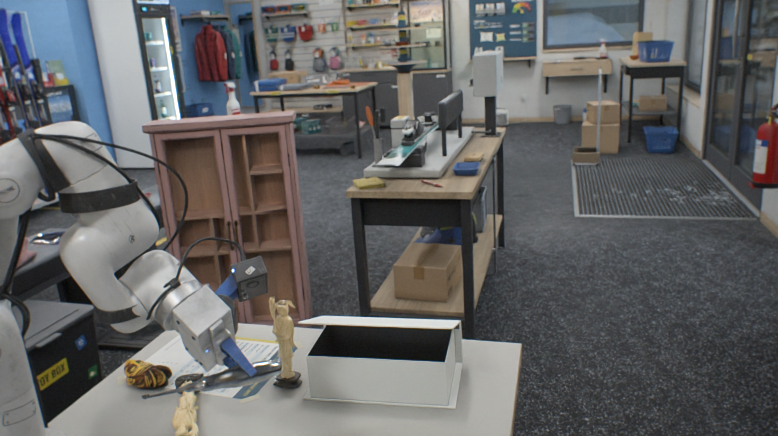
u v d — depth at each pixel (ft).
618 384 7.783
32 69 17.750
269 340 4.364
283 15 29.827
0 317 2.487
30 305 8.142
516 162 20.385
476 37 27.870
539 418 7.210
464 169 8.454
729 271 10.931
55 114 20.762
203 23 28.792
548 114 28.057
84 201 2.536
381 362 3.474
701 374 7.892
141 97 22.041
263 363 2.734
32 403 2.582
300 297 9.648
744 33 15.204
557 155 21.058
